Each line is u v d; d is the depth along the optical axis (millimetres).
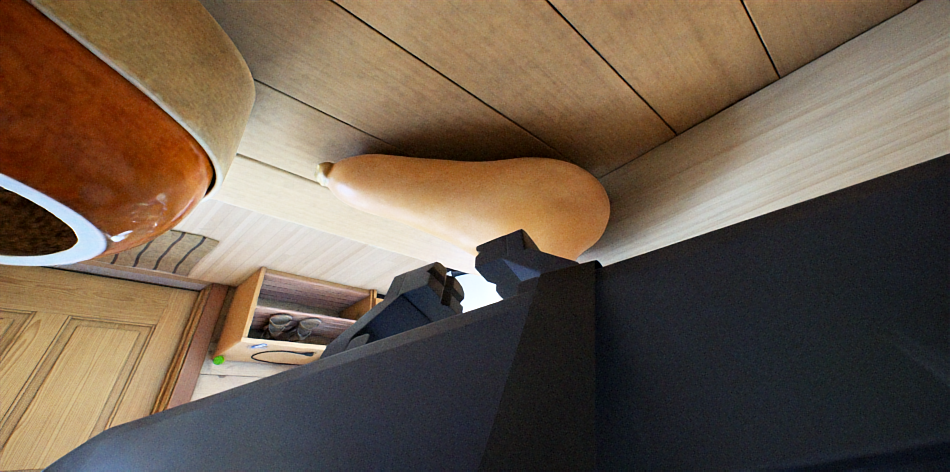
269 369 1852
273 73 136
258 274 1798
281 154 170
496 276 103
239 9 117
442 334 65
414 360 62
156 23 96
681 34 139
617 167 201
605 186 201
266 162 173
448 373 56
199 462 64
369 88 146
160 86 91
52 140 72
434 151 178
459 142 174
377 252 1816
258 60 132
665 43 142
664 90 161
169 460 69
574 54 142
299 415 63
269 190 190
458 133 170
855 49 145
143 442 80
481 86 150
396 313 105
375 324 100
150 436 81
